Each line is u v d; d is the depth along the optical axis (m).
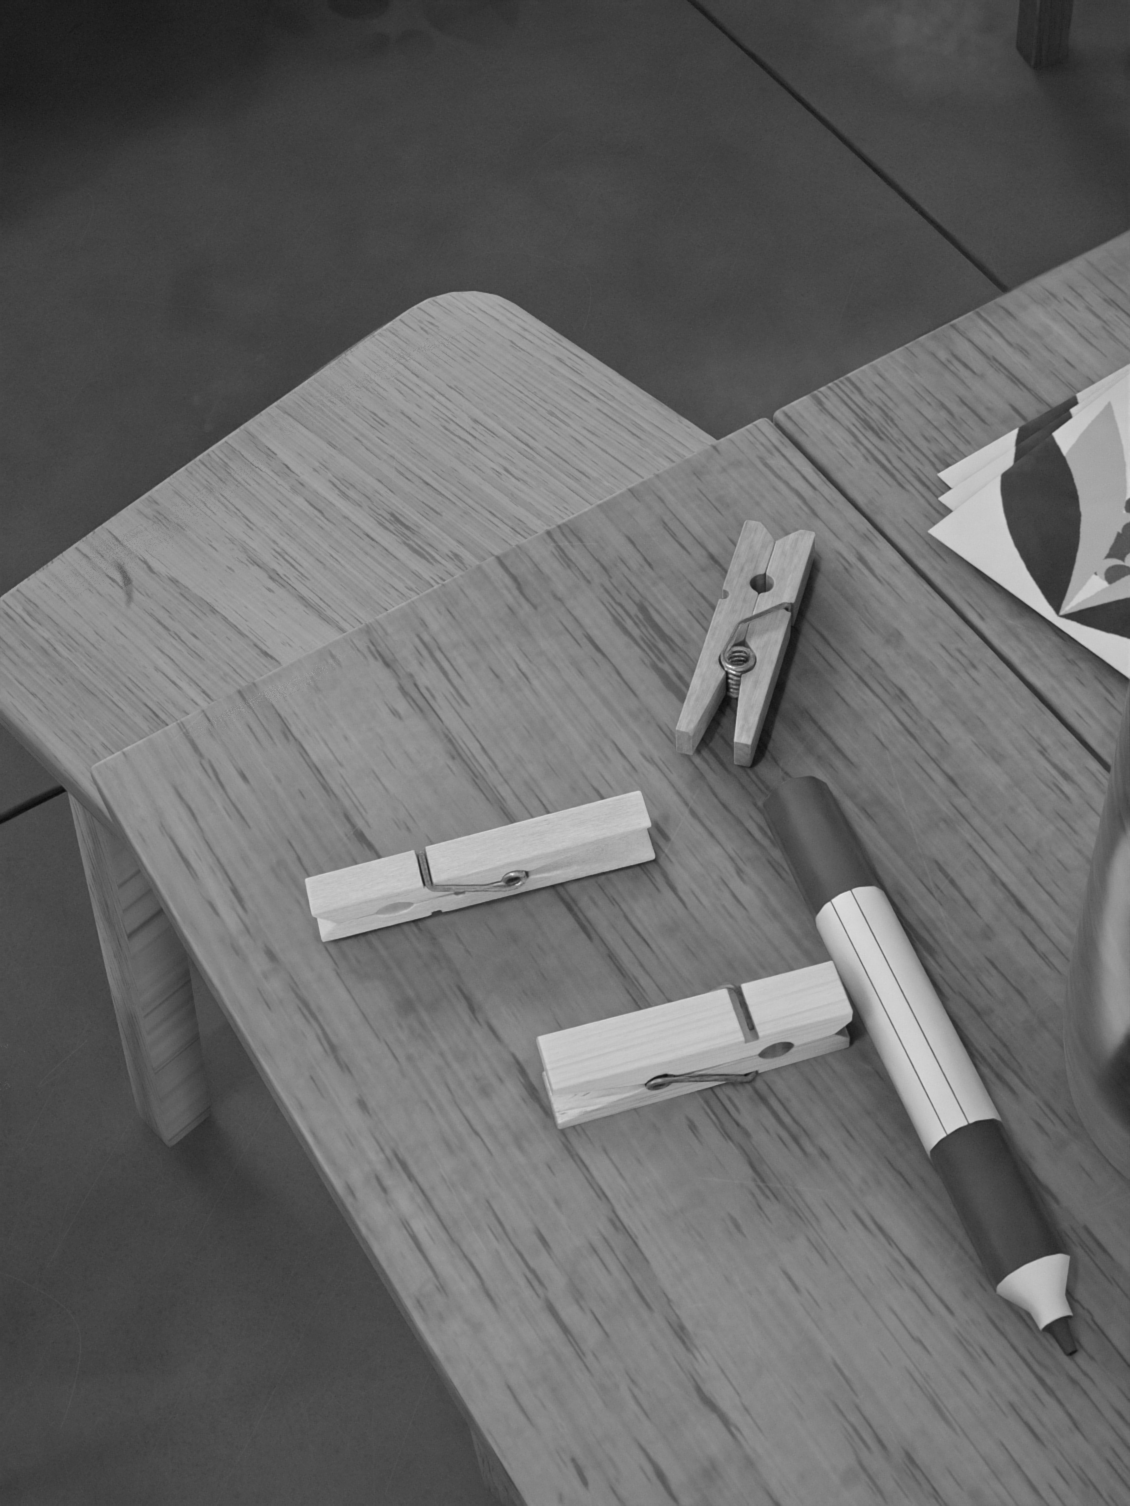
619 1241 0.399
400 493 0.895
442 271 1.639
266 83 1.803
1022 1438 0.370
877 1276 0.390
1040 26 1.681
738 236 1.630
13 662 0.863
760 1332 0.386
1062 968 0.423
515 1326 0.391
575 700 0.473
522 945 0.438
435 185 1.700
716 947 0.434
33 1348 1.165
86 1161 1.229
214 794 0.468
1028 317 0.529
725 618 0.470
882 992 0.408
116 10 1.892
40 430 1.582
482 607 0.491
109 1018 1.283
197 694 0.844
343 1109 0.421
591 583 0.492
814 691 0.468
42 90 1.832
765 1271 0.393
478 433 0.911
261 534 0.890
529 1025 0.427
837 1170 0.403
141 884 1.002
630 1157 0.409
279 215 1.698
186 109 1.793
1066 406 0.509
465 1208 0.406
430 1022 0.430
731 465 0.509
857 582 0.485
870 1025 0.410
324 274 1.651
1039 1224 0.379
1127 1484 0.363
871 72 1.733
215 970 0.442
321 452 0.914
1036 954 0.425
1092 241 1.592
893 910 0.423
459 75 1.782
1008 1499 0.364
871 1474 0.369
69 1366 1.157
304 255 1.666
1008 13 1.765
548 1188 0.407
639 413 0.909
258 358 1.603
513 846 0.435
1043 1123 0.404
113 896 1.004
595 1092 0.412
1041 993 0.420
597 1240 0.400
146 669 0.854
